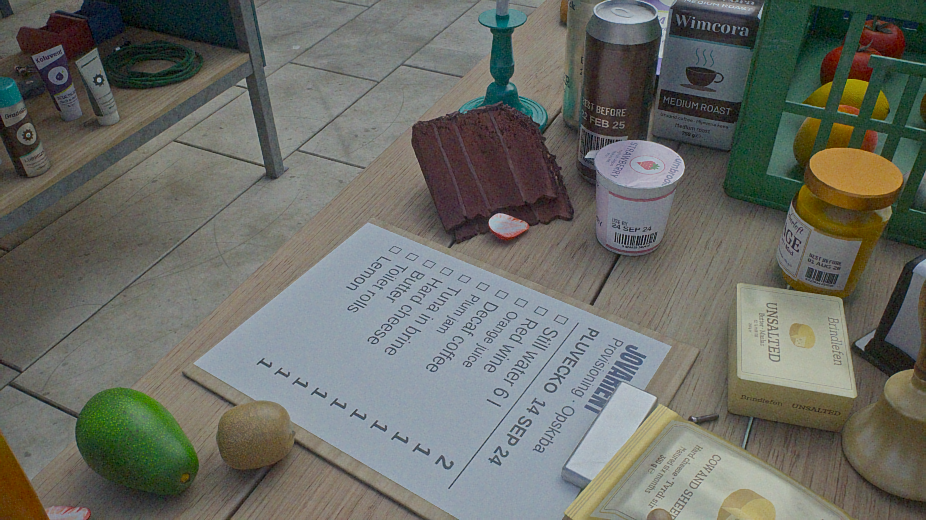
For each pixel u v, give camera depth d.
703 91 0.782
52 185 1.651
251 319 0.632
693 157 0.806
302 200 2.249
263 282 0.673
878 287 0.647
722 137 0.803
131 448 0.484
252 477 0.521
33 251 2.100
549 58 0.993
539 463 0.518
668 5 0.947
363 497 0.507
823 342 0.547
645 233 0.668
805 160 0.739
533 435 0.535
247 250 2.078
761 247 0.691
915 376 0.477
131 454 0.484
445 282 0.660
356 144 2.480
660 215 0.660
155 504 0.507
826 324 0.561
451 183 0.721
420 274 0.669
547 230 0.719
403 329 0.618
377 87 2.775
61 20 2.139
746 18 0.724
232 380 0.582
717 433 0.538
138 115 1.836
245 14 2.027
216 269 2.020
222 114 2.653
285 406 0.561
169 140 2.530
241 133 2.551
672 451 0.481
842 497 0.497
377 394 0.567
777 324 0.562
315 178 2.335
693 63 0.769
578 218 0.731
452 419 0.548
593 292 0.653
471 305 0.637
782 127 0.832
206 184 2.327
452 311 0.632
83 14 2.265
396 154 0.827
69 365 1.773
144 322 1.875
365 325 0.623
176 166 2.408
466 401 0.560
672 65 0.780
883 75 0.619
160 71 1.953
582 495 0.477
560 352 0.594
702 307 0.635
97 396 0.506
